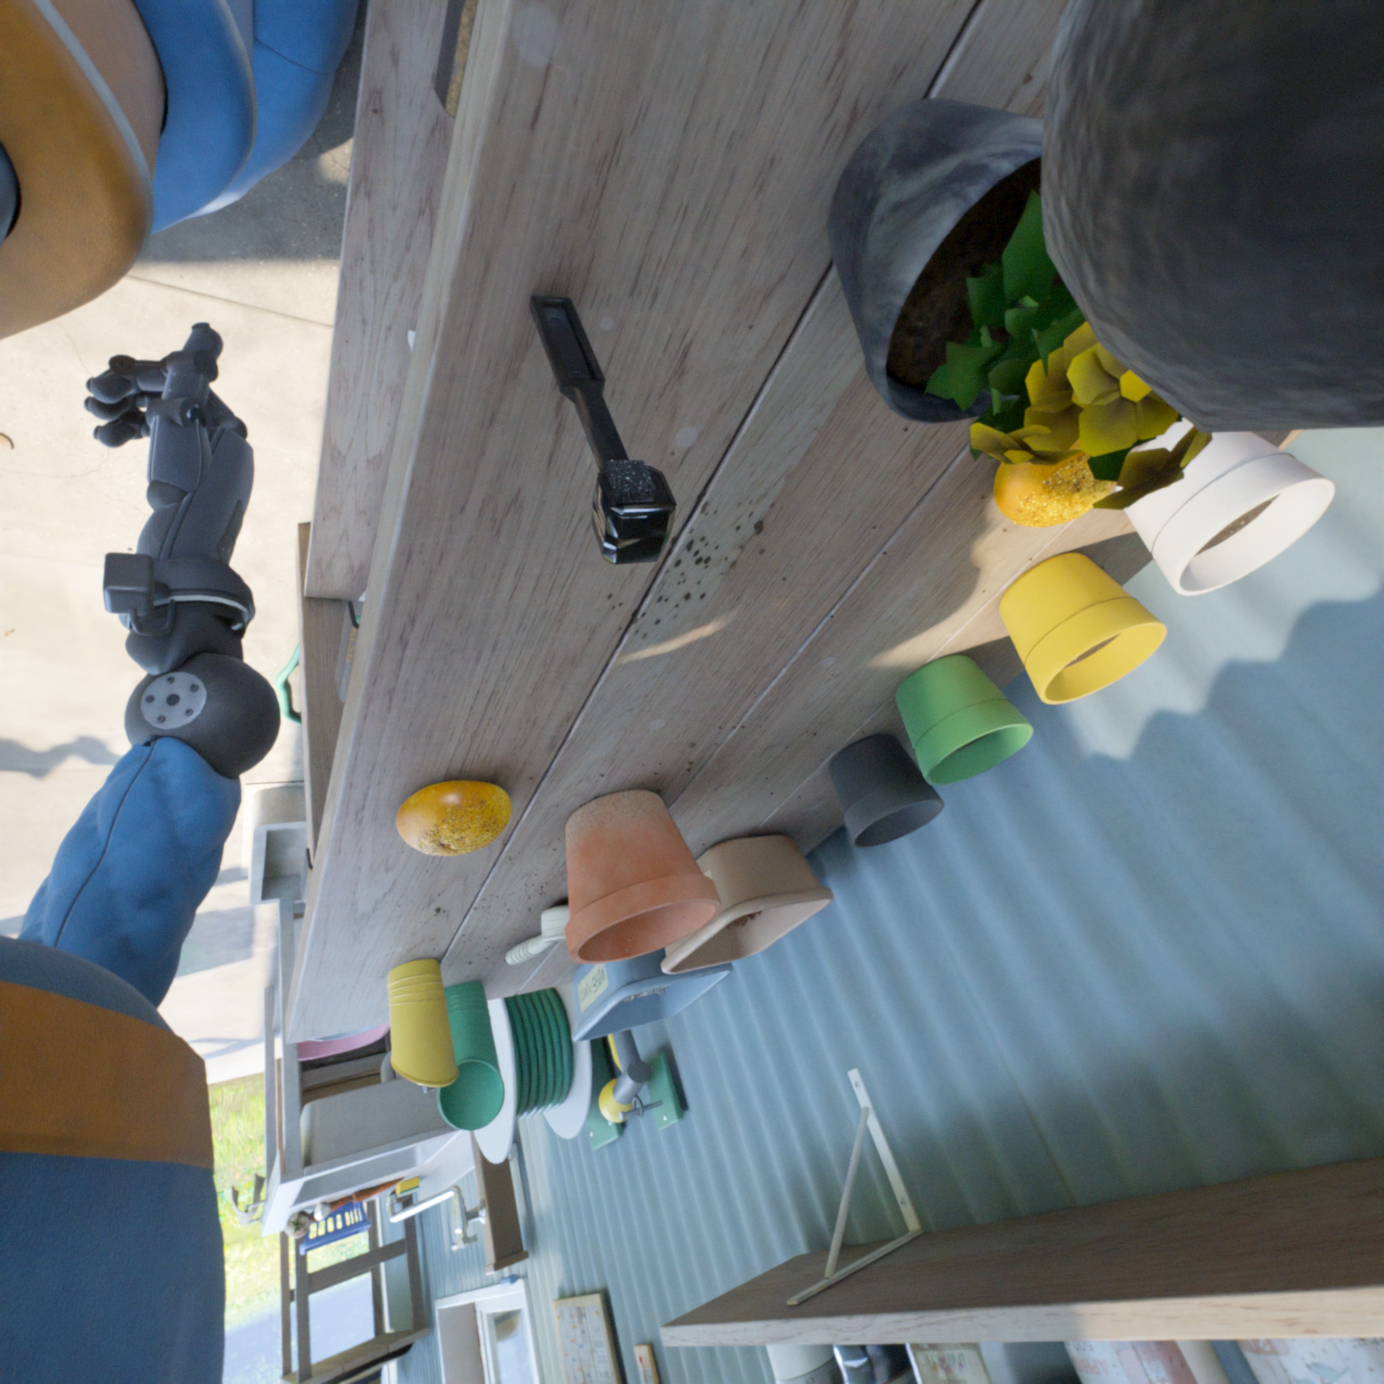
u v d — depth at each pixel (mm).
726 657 490
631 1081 1156
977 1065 725
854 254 246
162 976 366
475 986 890
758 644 490
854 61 233
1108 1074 619
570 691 464
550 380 288
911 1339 516
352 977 750
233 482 439
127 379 433
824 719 615
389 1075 2142
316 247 922
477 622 385
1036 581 515
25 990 137
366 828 519
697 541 390
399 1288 3067
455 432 293
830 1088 910
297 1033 839
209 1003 2779
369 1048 3017
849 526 420
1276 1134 515
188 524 413
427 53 679
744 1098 1056
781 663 519
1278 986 517
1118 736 609
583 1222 1528
